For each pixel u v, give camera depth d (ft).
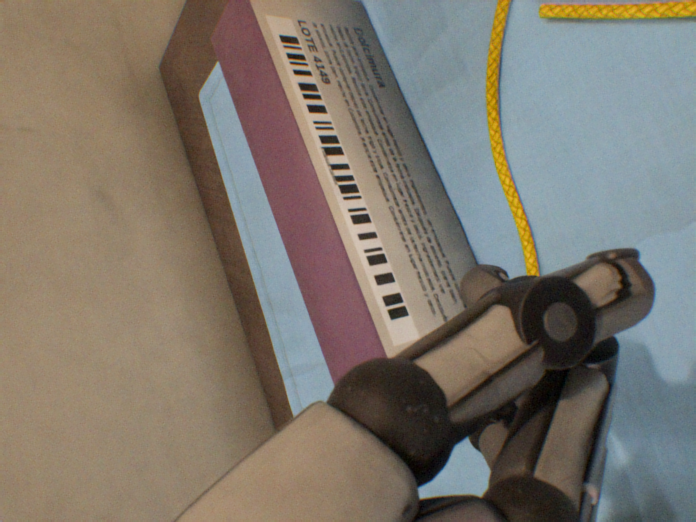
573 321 0.284
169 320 1.169
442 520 0.234
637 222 0.546
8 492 0.909
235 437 1.143
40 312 1.044
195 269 1.247
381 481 0.226
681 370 0.533
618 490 0.599
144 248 1.203
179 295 1.202
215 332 1.212
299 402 1.081
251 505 0.216
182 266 1.233
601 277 0.309
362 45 0.754
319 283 0.635
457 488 0.786
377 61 0.758
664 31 0.504
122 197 1.224
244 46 0.690
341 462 0.226
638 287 0.307
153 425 1.069
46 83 1.236
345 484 0.220
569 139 0.589
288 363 1.093
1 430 0.938
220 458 1.110
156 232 1.233
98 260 1.141
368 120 0.698
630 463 0.585
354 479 0.222
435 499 0.249
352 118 0.684
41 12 1.301
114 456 1.013
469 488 0.768
